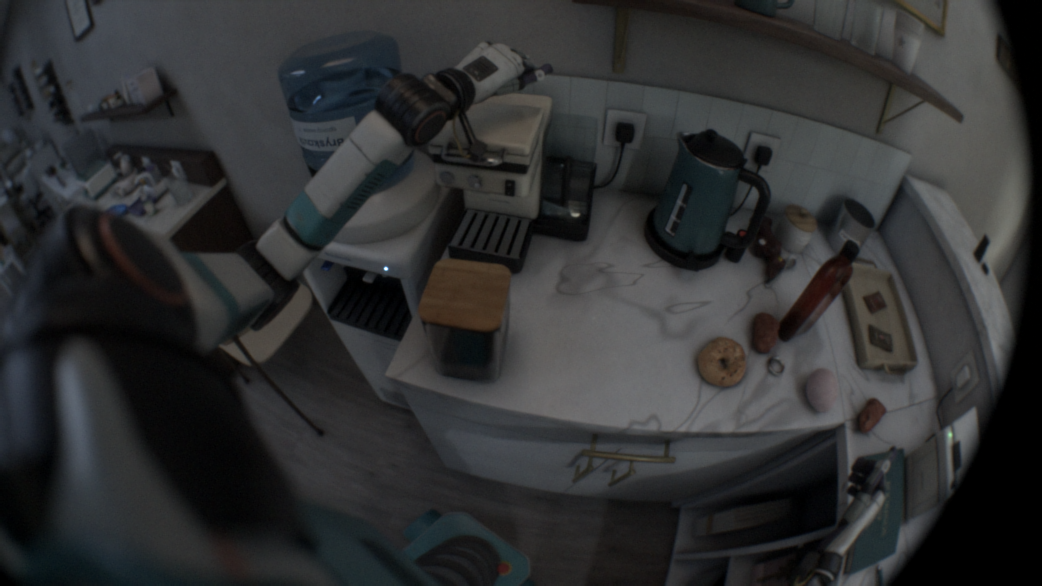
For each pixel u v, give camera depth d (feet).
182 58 3.314
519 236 2.165
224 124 3.745
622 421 1.352
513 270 2.090
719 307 1.707
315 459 3.683
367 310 2.925
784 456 1.352
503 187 1.775
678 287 1.878
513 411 1.500
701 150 1.693
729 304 1.704
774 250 1.810
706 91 1.968
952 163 0.913
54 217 9.380
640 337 1.680
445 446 2.597
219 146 4.038
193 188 4.268
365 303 2.985
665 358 1.554
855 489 0.447
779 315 1.544
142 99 3.380
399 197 2.310
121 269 0.376
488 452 2.350
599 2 1.383
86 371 0.174
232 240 4.660
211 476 0.193
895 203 1.503
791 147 1.855
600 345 1.690
